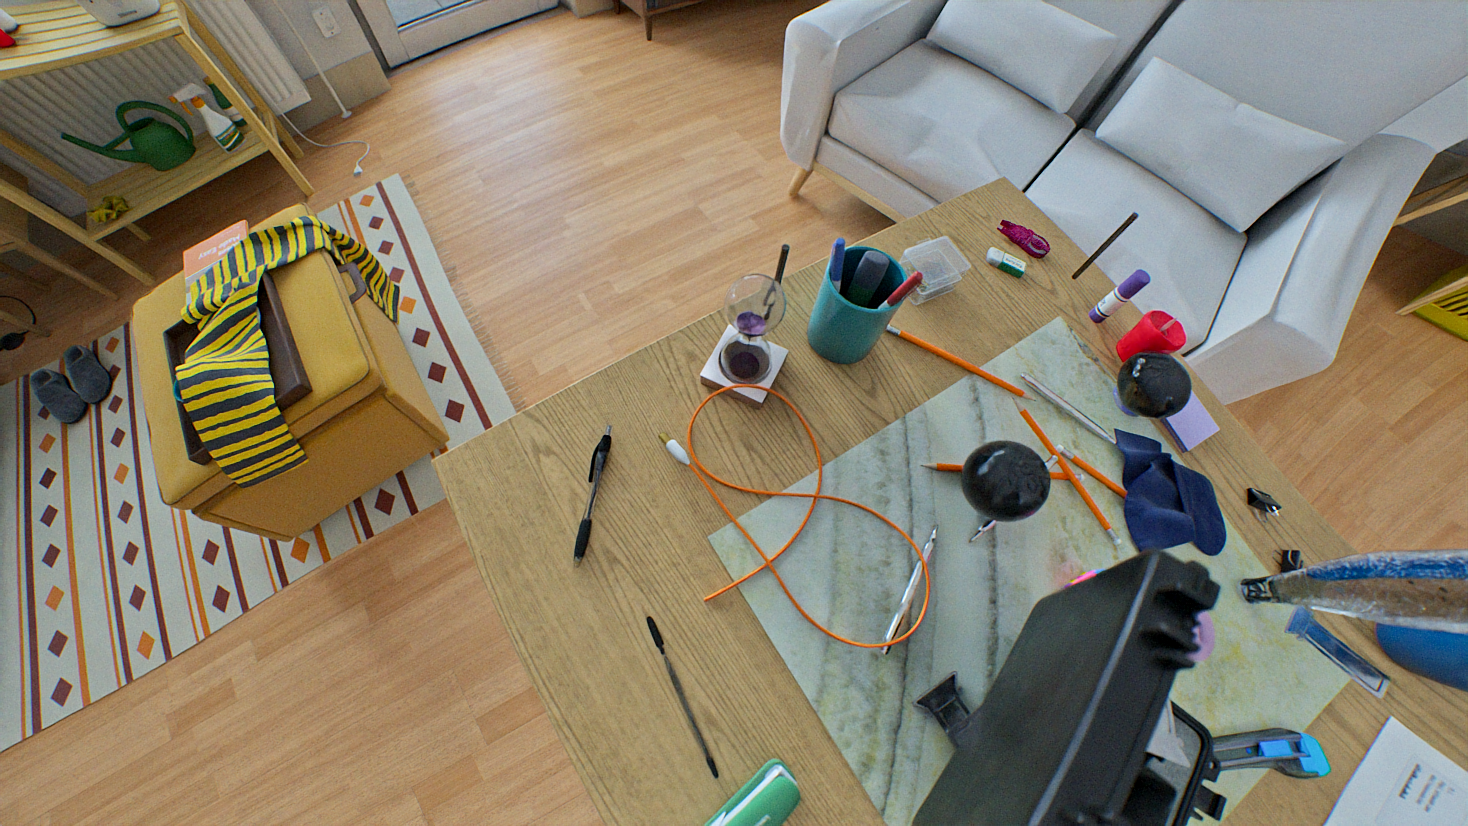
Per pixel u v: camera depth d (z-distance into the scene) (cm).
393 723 106.9
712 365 51.6
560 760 104.8
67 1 111.3
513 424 51.4
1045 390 51.1
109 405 135.9
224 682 108.9
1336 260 81.9
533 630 44.5
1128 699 20.8
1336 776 38.5
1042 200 105.5
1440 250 156.9
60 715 105.0
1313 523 46.9
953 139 110.0
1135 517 46.1
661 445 50.5
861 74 123.0
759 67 185.7
